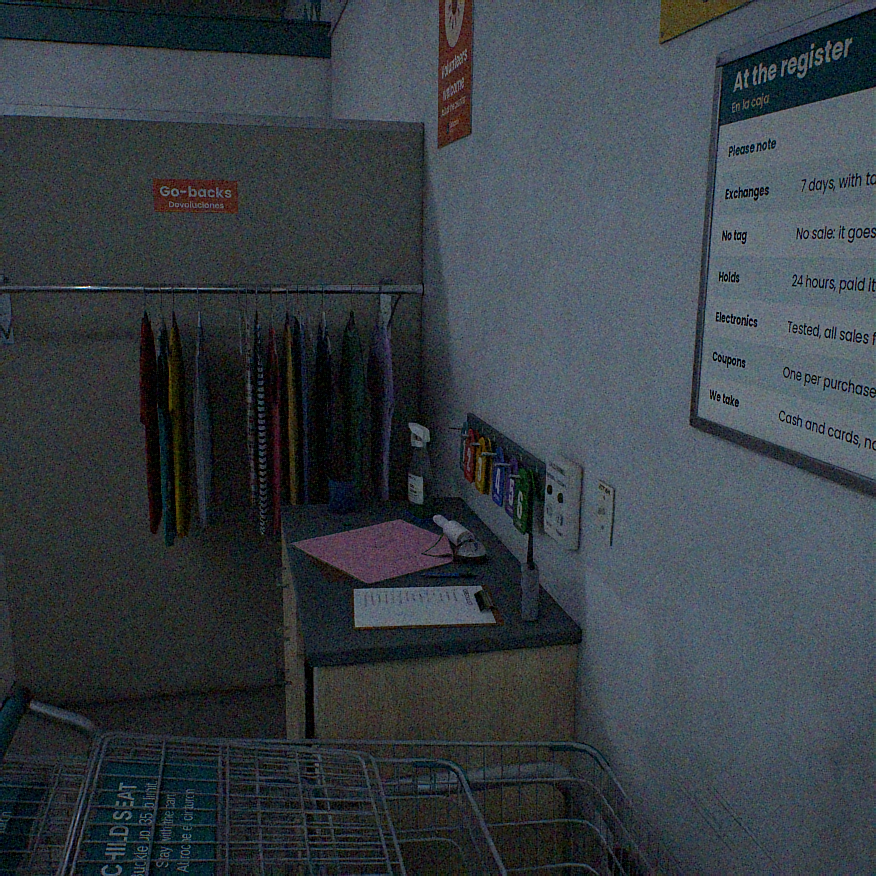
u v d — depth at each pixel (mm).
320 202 3131
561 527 1859
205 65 5681
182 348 3131
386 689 1788
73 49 5496
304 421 2718
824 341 1047
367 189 3157
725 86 1235
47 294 2996
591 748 1502
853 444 1004
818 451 1065
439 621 1862
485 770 1651
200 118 2989
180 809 1201
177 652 3362
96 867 1070
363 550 2297
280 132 3052
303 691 2141
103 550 3219
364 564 2195
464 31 2562
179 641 3354
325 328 2823
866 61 962
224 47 5656
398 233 3215
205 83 5703
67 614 3239
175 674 3378
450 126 2761
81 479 3149
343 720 1781
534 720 1880
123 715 3246
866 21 960
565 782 1680
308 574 2132
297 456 2773
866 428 982
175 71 5649
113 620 3281
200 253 3077
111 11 5472
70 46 5489
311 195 3119
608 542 1683
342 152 3112
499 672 1837
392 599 1975
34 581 3187
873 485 969
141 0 9835
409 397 3354
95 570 3227
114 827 1146
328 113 5909
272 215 3104
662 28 1406
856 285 990
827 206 1033
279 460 2789
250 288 2827
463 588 2044
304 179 3102
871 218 963
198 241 3068
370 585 2067
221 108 5756
